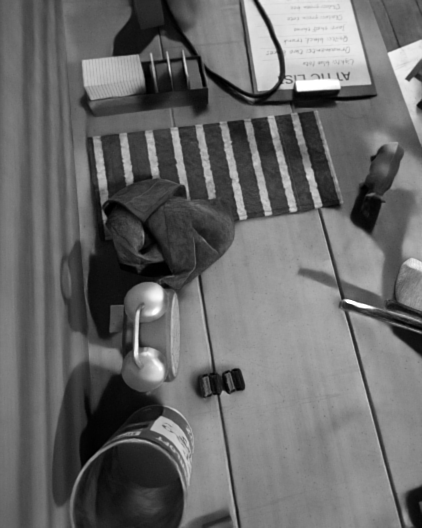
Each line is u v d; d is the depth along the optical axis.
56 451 0.296
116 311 0.347
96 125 0.495
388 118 0.517
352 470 0.392
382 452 0.402
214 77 0.524
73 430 0.336
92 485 0.302
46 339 0.310
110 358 0.414
